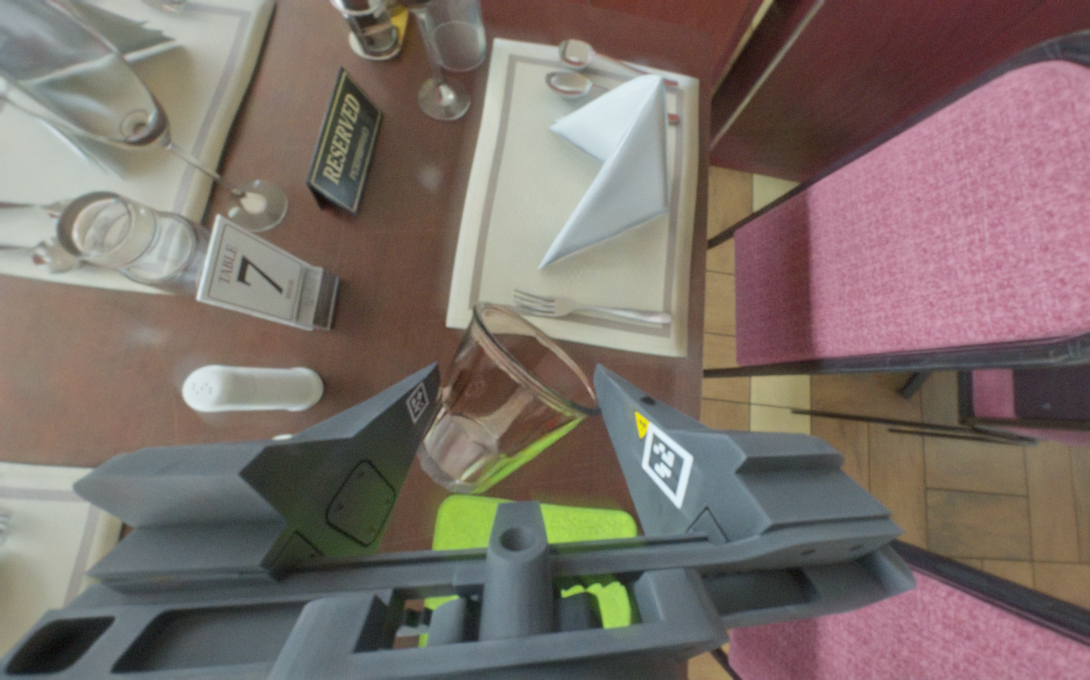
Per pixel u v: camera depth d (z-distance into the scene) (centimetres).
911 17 67.2
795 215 47.4
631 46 35.4
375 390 28.0
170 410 26.3
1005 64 28.7
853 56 76.5
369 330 28.7
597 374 12.7
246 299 21.2
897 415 115.3
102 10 25.9
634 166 24.2
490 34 33.9
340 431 6.9
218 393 18.9
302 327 26.4
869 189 38.1
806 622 40.0
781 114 94.4
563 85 32.9
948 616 28.8
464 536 27.0
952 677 27.7
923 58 74.6
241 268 20.6
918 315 32.7
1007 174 27.4
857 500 5.1
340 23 32.4
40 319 26.2
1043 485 117.7
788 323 46.9
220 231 19.0
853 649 35.0
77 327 26.4
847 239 40.1
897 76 79.5
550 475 28.5
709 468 6.2
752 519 5.0
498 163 31.6
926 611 30.2
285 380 23.7
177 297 27.5
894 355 35.7
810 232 44.9
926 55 73.9
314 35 32.0
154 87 29.4
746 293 55.1
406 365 28.6
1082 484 119.5
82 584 23.8
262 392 21.6
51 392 25.6
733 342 112.8
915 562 32.6
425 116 31.9
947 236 31.0
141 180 28.1
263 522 5.1
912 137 34.4
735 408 109.7
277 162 29.9
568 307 29.2
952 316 30.2
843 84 83.4
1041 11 62.5
